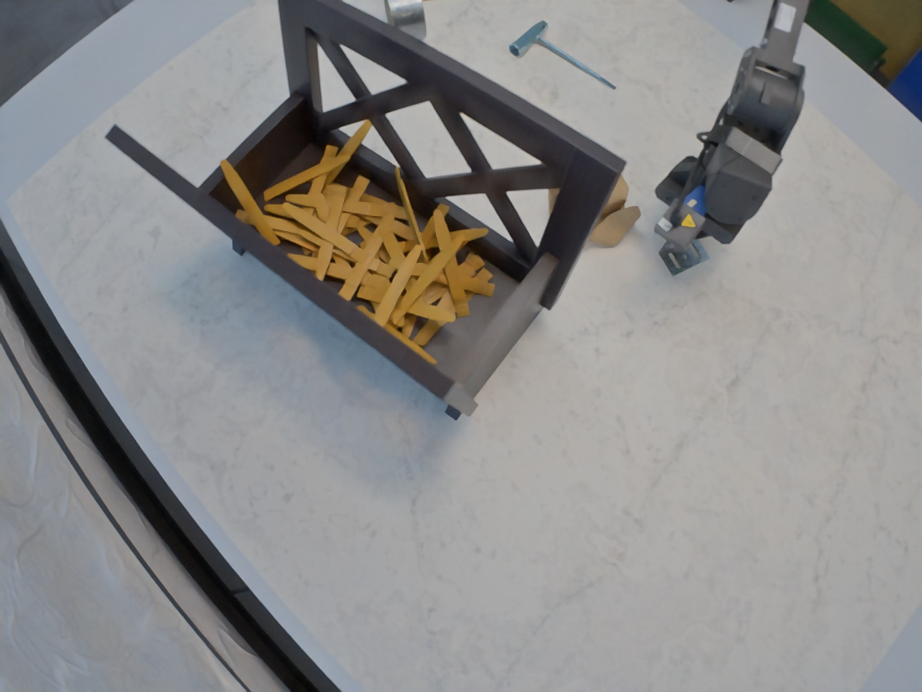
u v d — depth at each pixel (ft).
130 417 2.508
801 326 2.656
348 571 2.345
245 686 2.411
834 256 2.762
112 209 2.797
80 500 2.598
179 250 2.731
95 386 4.169
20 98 3.036
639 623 2.294
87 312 2.641
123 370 2.564
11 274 3.663
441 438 2.501
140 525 2.719
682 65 3.074
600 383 2.572
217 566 3.664
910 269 2.755
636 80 3.033
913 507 2.413
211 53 3.079
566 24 3.140
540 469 2.469
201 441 2.482
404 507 2.421
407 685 2.220
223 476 2.442
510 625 2.293
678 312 2.666
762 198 1.989
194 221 2.774
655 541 2.387
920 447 2.493
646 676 2.231
